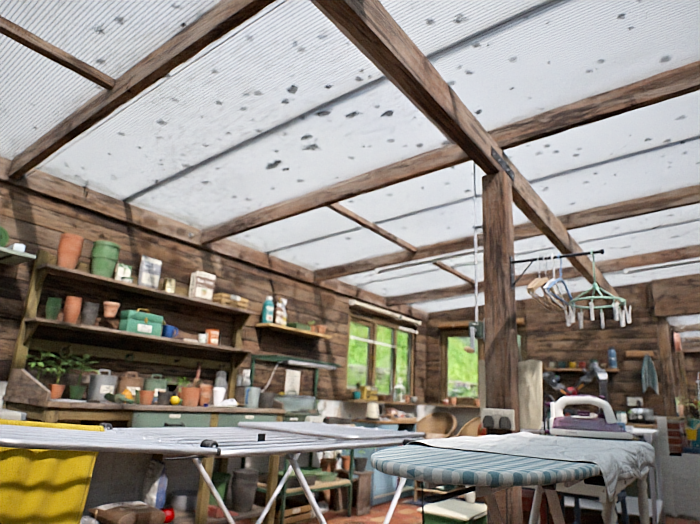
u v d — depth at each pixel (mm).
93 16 1826
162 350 3541
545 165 2924
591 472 766
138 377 3365
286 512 3761
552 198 3362
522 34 1919
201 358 3806
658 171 2980
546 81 2190
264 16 1838
